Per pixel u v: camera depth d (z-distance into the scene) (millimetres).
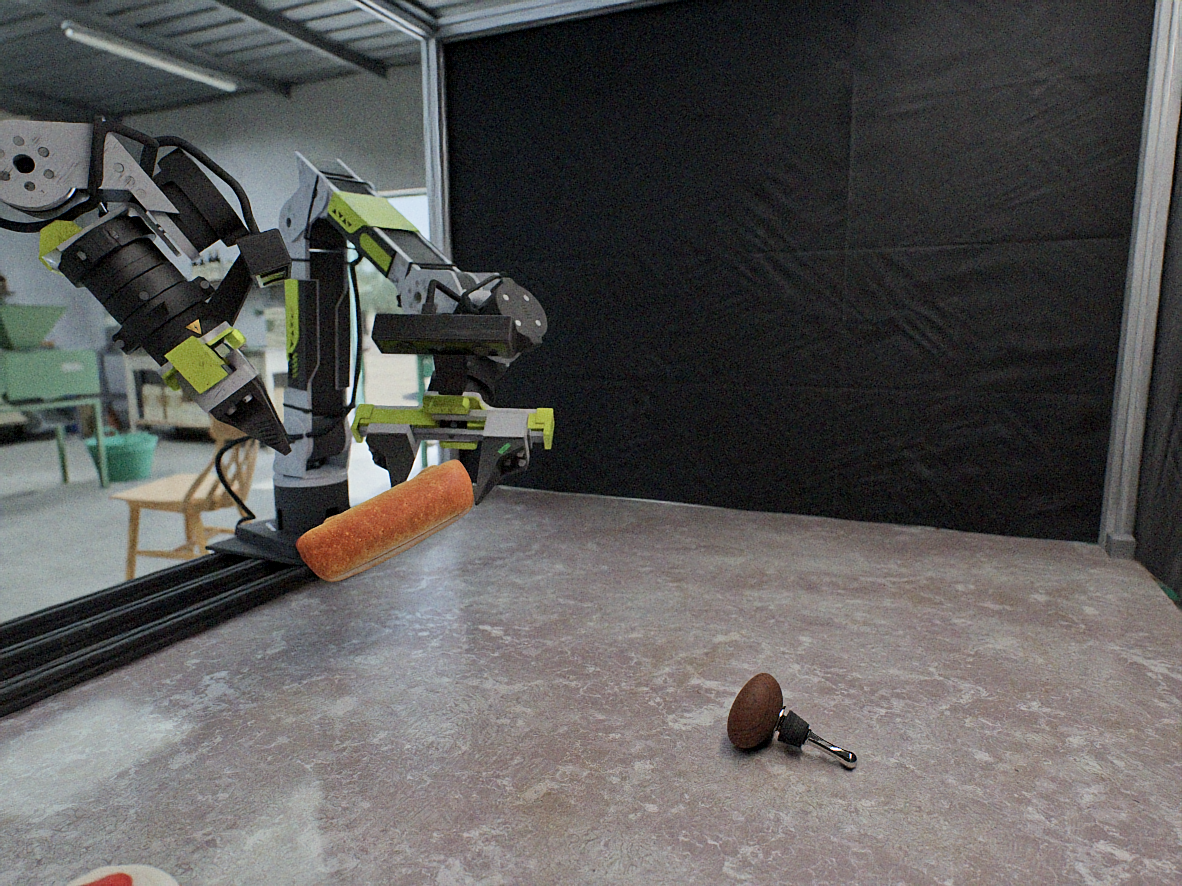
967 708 591
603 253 1240
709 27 1119
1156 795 482
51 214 521
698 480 1232
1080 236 970
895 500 1113
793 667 663
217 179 6759
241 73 5844
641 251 1215
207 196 534
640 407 1256
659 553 987
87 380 4841
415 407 709
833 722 572
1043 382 1010
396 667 668
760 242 1132
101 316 7645
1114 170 947
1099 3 927
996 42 977
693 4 1124
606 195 1223
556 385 1308
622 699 609
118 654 674
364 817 466
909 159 1038
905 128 1034
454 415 688
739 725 518
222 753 536
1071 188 966
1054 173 970
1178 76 880
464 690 625
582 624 759
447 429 696
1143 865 421
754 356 1160
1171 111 888
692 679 642
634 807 474
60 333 7509
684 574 906
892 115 1037
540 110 1246
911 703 599
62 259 512
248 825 460
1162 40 881
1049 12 948
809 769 513
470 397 686
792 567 928
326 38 5268
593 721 576
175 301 533
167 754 536
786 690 622
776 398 1158
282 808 475
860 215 1072
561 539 1053
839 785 495
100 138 494
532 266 1296
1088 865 421
